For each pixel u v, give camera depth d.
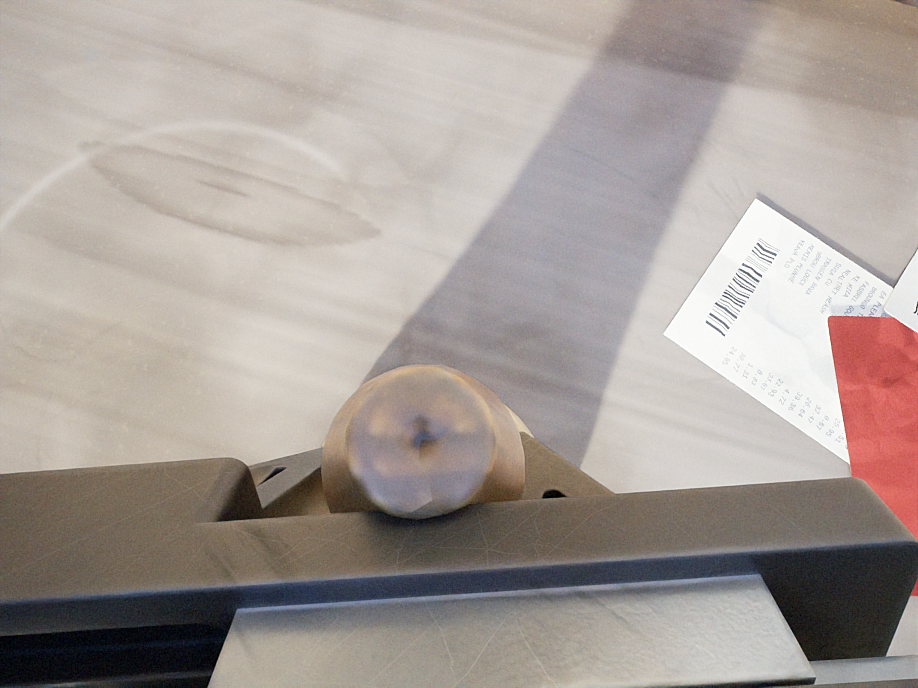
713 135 0.246
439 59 0.249
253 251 0.223
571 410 0.213
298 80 0.243
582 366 0.217
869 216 0.240
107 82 0.238
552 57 0.252
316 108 0.240
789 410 0.216
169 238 0.222
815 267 0.232
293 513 0.072
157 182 0.228
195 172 0.230
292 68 0.244
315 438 0.206
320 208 0.229
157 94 0.238
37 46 0.241
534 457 0.096
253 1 0.252
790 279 0.230
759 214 0.237
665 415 0.214
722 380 0.219
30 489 0.057
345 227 0.227
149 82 0.239
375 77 0.245
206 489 0.055
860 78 0.257
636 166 0.240
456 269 0.225
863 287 0.231
